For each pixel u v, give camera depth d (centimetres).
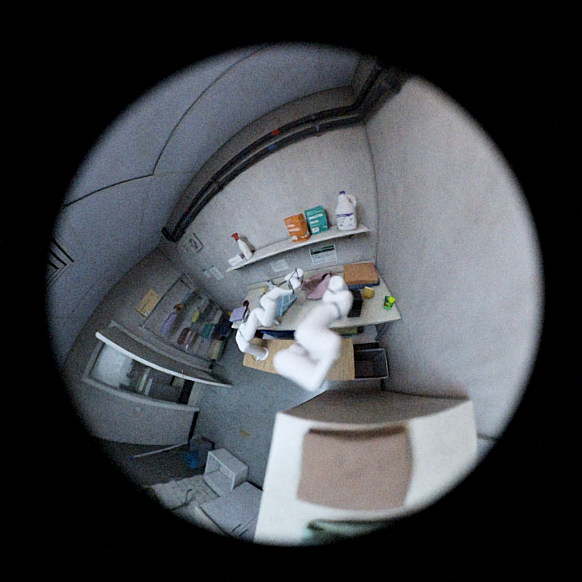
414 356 46.8
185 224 91.0
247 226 100.6
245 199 79.7
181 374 90.3
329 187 66.4
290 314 113.7
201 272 164.0
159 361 81.0
